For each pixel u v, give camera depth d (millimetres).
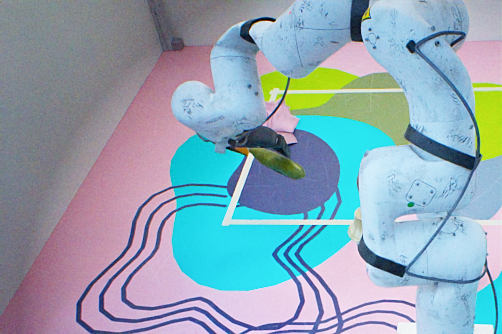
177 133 1688
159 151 1639
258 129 1202
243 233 1415
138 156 1630
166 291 1313
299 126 1675
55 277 1359
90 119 1598
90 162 1603
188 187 1534
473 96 824
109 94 1684
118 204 1508
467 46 1897
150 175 1575
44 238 1429
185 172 1574
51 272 1370
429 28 764
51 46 1435
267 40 927
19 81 1332
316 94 1773
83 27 1557
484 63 1828
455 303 962
